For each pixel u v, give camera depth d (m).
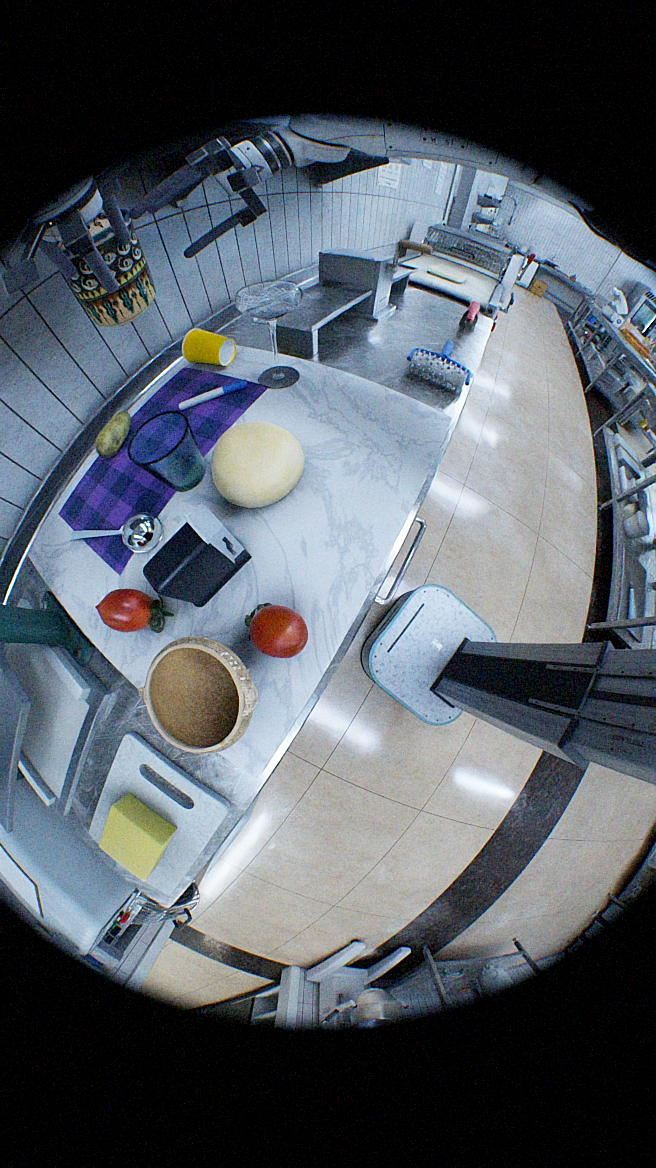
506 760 0.998
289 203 0.297
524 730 0.393
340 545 0.317
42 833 0.199
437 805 0.960
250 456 0.274
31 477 0.322
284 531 0.323
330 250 0.372
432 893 0.776
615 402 1.521
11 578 0.337
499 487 1.383
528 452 1.464
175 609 0.300
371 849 0.904
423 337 0.486
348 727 1.086
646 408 0.825
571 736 0.284
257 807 0.980
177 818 0.243
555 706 0.359
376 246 0.699
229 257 0.360
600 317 1.260
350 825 0.950
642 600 0.978
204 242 0.163
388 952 0.594
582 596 1.204
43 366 0.226
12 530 0.322
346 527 0.323
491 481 1.393
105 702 0.288
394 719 1.089
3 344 0.131
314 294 0.431
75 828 0.225
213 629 0.294
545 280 2.514
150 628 0.280
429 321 0.515
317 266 0.569
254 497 0.294
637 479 1.217
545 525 1.321
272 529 0.324
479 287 0.693
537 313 2.393
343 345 0.467
